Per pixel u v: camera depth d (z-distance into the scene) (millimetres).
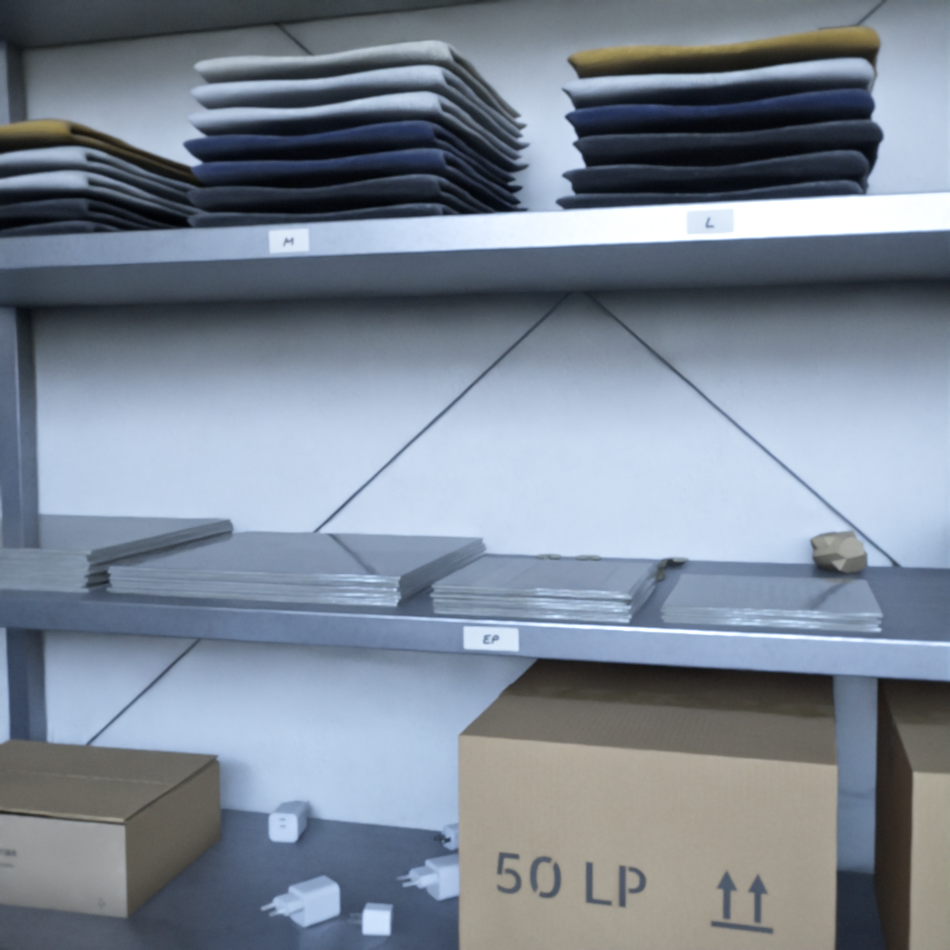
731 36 1345
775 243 964
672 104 1041
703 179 994
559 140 1408
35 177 1151
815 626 974
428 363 1473
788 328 1351
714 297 1371
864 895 1299
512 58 1417
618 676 1302
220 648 1582
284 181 1141
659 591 1166
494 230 995
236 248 1061
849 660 940
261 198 1091
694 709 1164
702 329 1378
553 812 1061
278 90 1080
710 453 1385
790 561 1369
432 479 1482
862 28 941
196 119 1109
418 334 1474
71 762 1441
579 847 1056
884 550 1339
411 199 1078
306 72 1100
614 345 1407
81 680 1646
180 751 1610
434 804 1513
